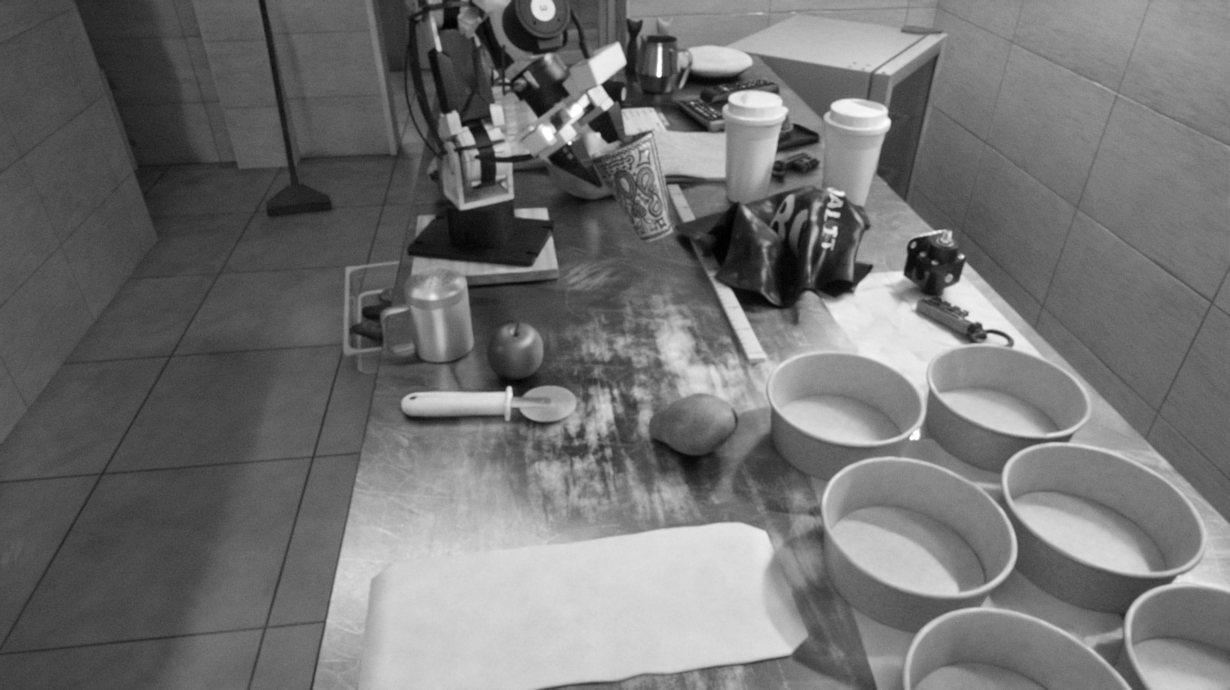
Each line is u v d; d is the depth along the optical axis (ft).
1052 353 3.060
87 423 7.183
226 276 9.384
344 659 1.990
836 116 3.828
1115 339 6.134
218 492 6.459
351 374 7.773
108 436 7.035
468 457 2.596
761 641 2.014
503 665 1.963
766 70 6.234
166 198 11.229
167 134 12.006
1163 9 5.463
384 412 2.789
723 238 3.708
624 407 2.804
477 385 2.914
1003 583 2.166
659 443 2.647
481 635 2.033
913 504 2.350
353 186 11.538
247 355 8.048
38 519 6.227
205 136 12.088
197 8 10.809
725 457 2.590
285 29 11.384
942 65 8.343
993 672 1.916
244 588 5.672
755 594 2.133
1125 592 2.019
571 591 2.144
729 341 3.140
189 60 11.465
